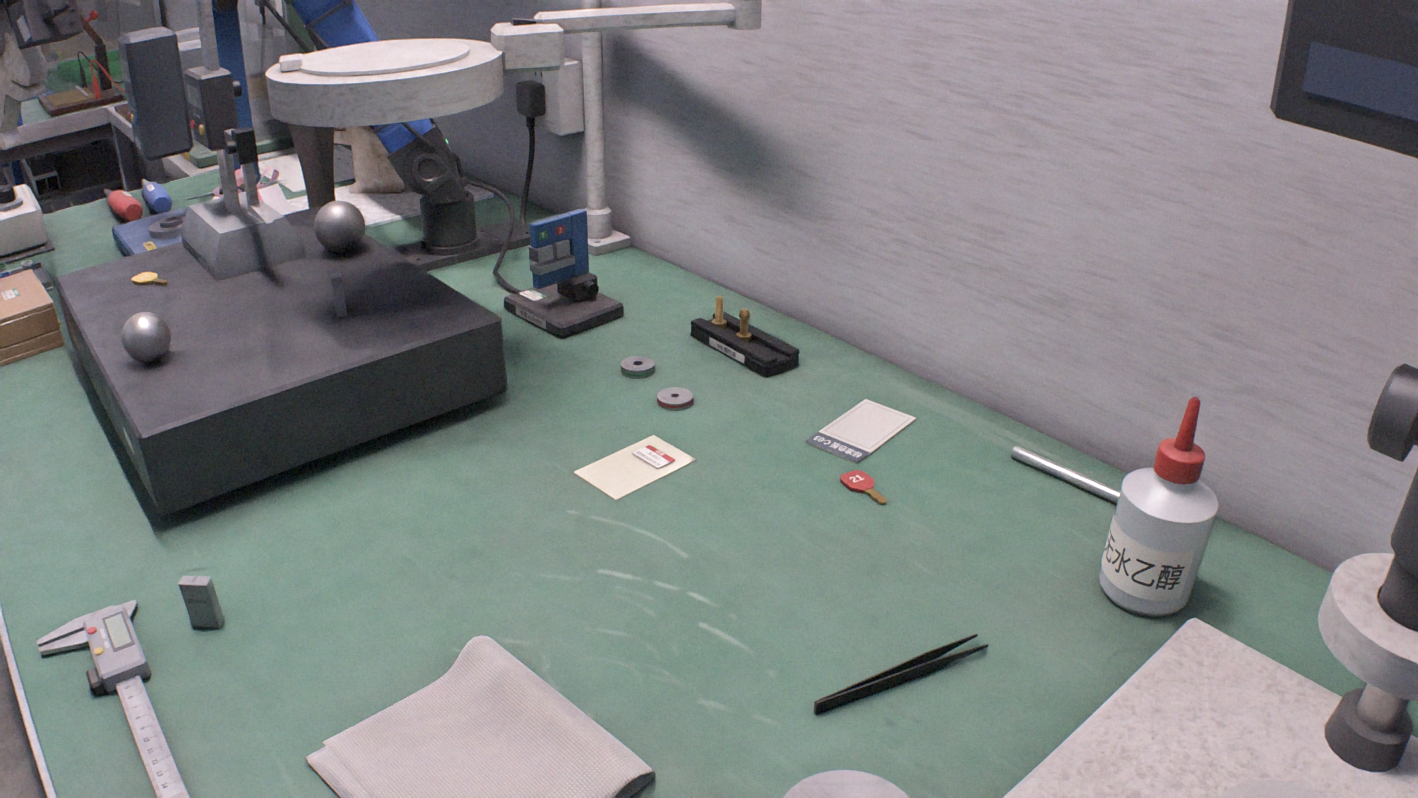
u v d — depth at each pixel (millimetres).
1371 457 629
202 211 947
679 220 1130
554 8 1184
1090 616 635
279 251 929
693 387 899
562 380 907
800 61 919
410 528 710
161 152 1120
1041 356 822
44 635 590
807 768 529
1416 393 413
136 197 1409
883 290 933
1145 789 483
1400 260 577
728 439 823
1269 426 684
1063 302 789
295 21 1661
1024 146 770
